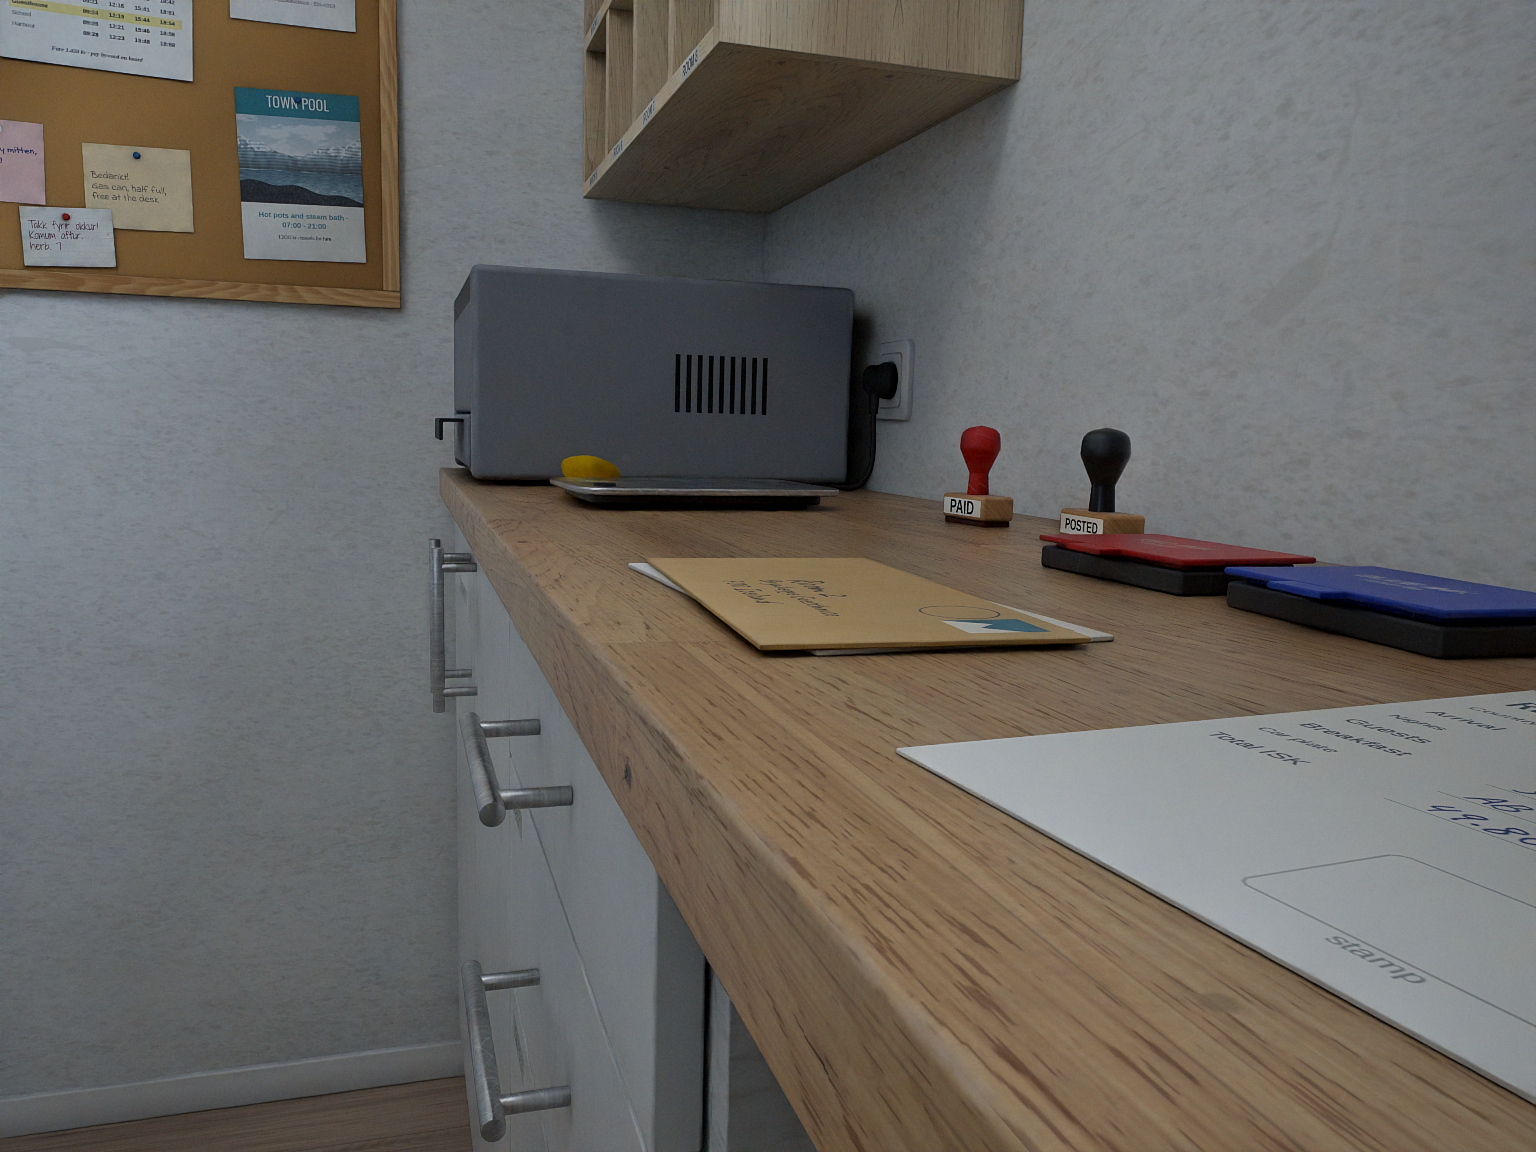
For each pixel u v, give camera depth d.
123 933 1.572
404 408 1.589
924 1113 0.135
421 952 1.697
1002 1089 0.123
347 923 1.659
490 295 1.159
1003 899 0.173
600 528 0.752
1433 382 0.611
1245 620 0.445
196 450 1.520
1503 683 0.340
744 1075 0.370
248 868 1.609
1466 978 0.149
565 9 1.582
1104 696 0.309
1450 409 0.602
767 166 1.369
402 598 1.622
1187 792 0.224
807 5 0.944
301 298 1.518
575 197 1.619
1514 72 0.565
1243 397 0.748
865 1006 0.152
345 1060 1.673
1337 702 0.310
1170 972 0.151
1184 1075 0.127
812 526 0.810
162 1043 1.606
